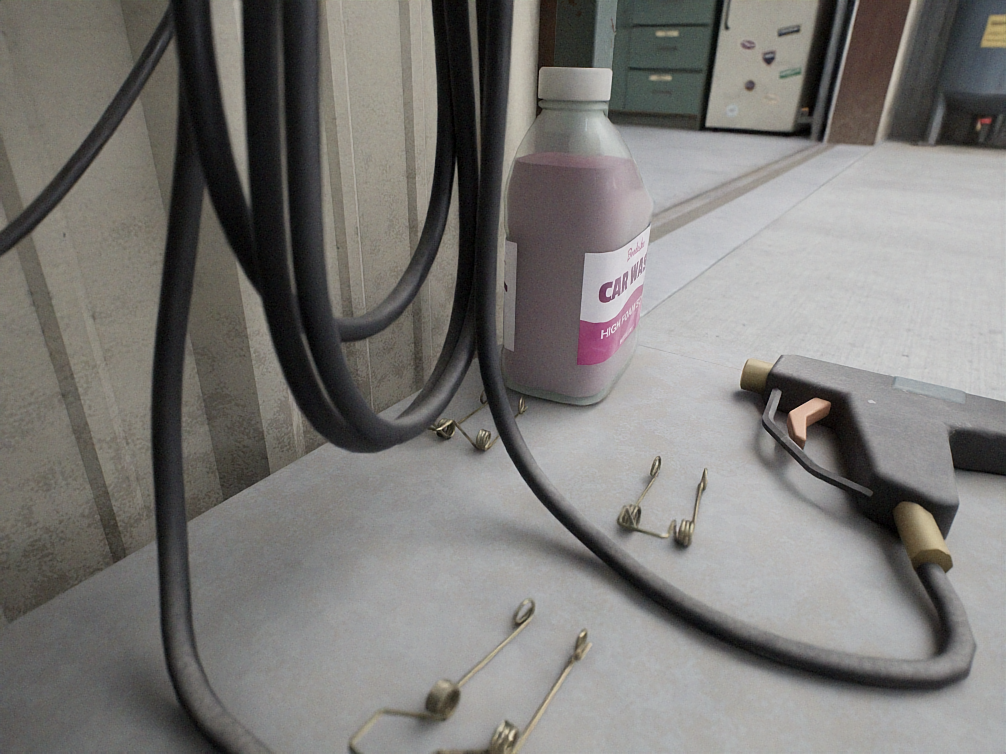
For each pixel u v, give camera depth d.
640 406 0.512
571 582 0.336
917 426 0.424
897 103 4.153
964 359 0.963
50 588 0.399
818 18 3.801
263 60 0.208
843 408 0.463
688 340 0.638
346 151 0.500
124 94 0.303
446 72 0.341
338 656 0.292
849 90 3.605
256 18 0.204
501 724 0.248
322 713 0.266
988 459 0.430
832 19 4.182
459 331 0.381
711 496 0.407
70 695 0.272
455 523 0.377
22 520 0.376
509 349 0.512
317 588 0.329
